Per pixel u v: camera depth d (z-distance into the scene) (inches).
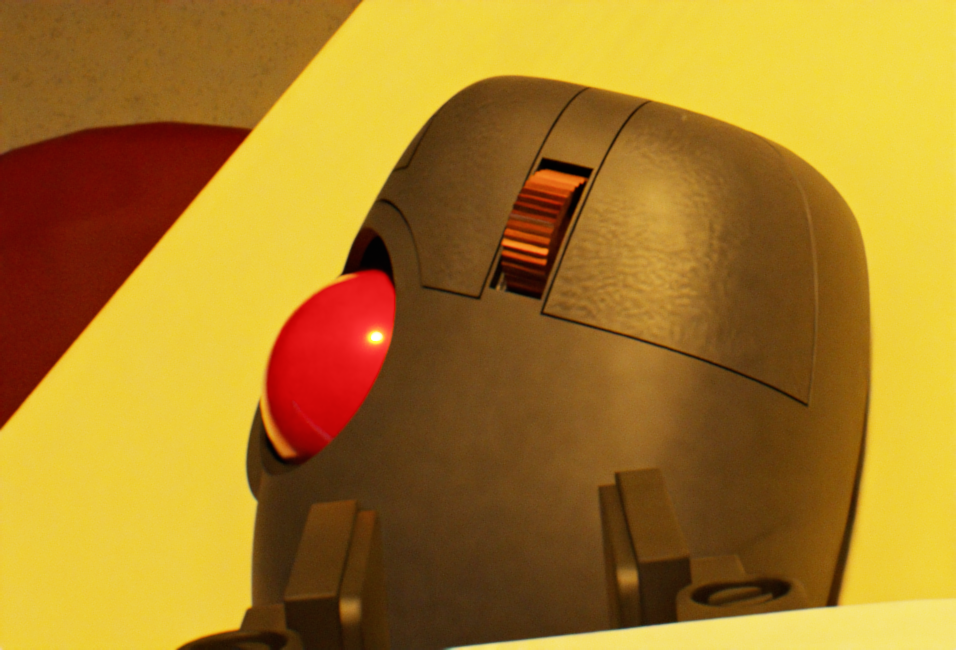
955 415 13.50
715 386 12.16
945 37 14.50
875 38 14.63
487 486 12.03
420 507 12.11
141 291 15.33
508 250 12.55
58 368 15.29
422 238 12.88
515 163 12.91
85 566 14.61
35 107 52.99
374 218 13.34
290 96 15.66
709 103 14.76
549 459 12.00
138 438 14.89
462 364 12.37
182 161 28.24
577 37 15.22
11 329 27.54
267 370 13.11
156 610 14.36
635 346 12.19
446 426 12.24
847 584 13.26
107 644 14.35
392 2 15.72
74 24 53.65
